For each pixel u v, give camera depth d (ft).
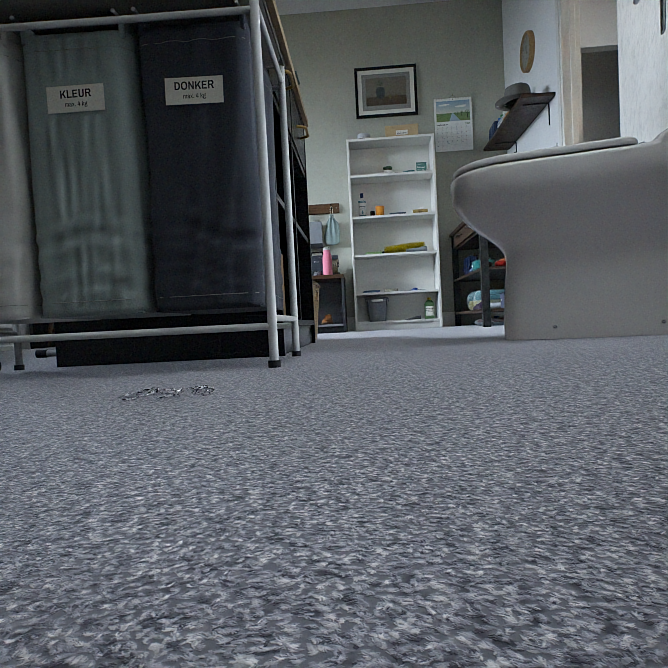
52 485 0.916
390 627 0.439
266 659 0.406
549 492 0.746
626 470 0.830
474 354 3.501
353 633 0.433
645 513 0.655
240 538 0.639
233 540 0.635
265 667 0.396
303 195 7.276
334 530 0.648
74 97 3.284
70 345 4.590
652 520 0.632
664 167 4.467
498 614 0.450
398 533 0.629
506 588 0.492
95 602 0.507
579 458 0.910
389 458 0.972
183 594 0.512
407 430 1.209
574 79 11.070
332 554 0.582
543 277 5.048
